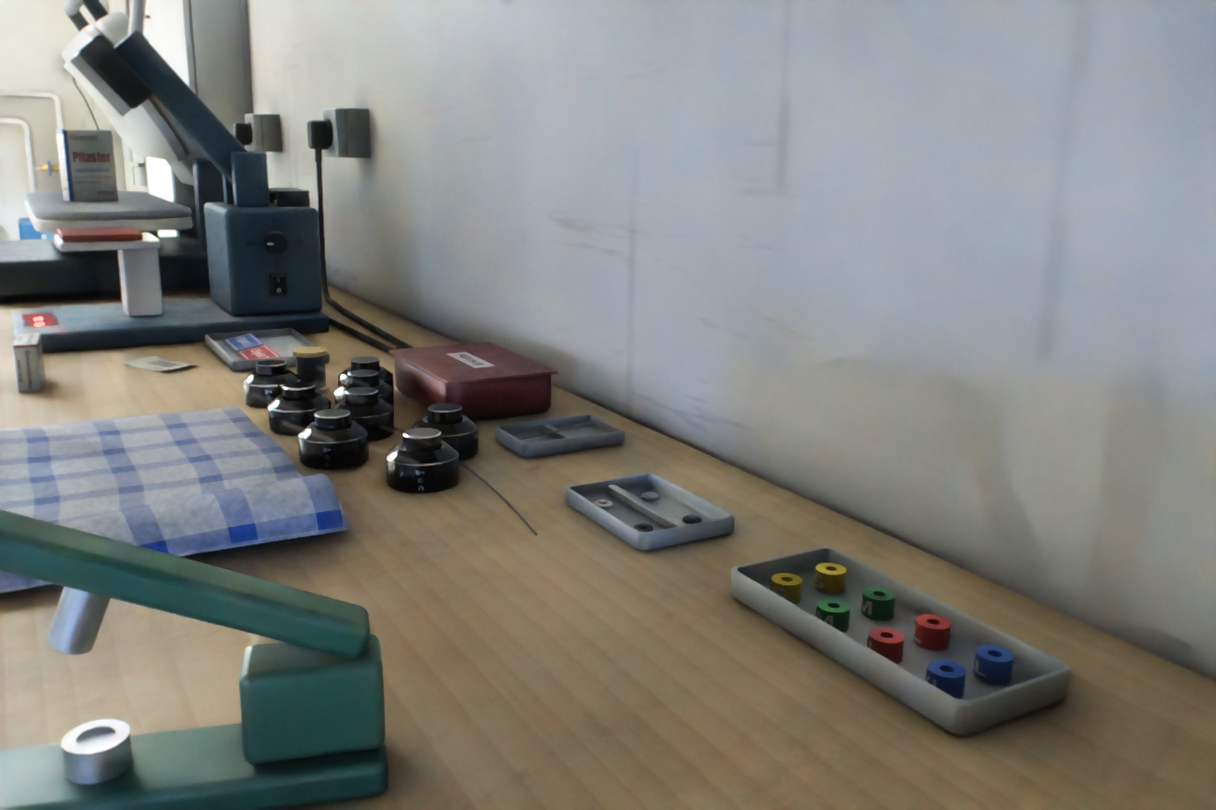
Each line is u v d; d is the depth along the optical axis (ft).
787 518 2.216
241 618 1.192
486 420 2.953
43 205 4.866
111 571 1.143
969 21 1.868
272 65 6.369
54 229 4.541
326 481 2.079
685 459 2.619
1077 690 1.530
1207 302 1.551
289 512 1.998
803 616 1.650
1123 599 1.725
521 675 1.546
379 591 1.825
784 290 2.394
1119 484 1.709
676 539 2.045
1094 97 1.674
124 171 14.233
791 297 2.375
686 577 1.906
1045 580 1.856
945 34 1.918
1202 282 1.555
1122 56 1.625
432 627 1.694
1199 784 1.307
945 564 1.985
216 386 3.301
